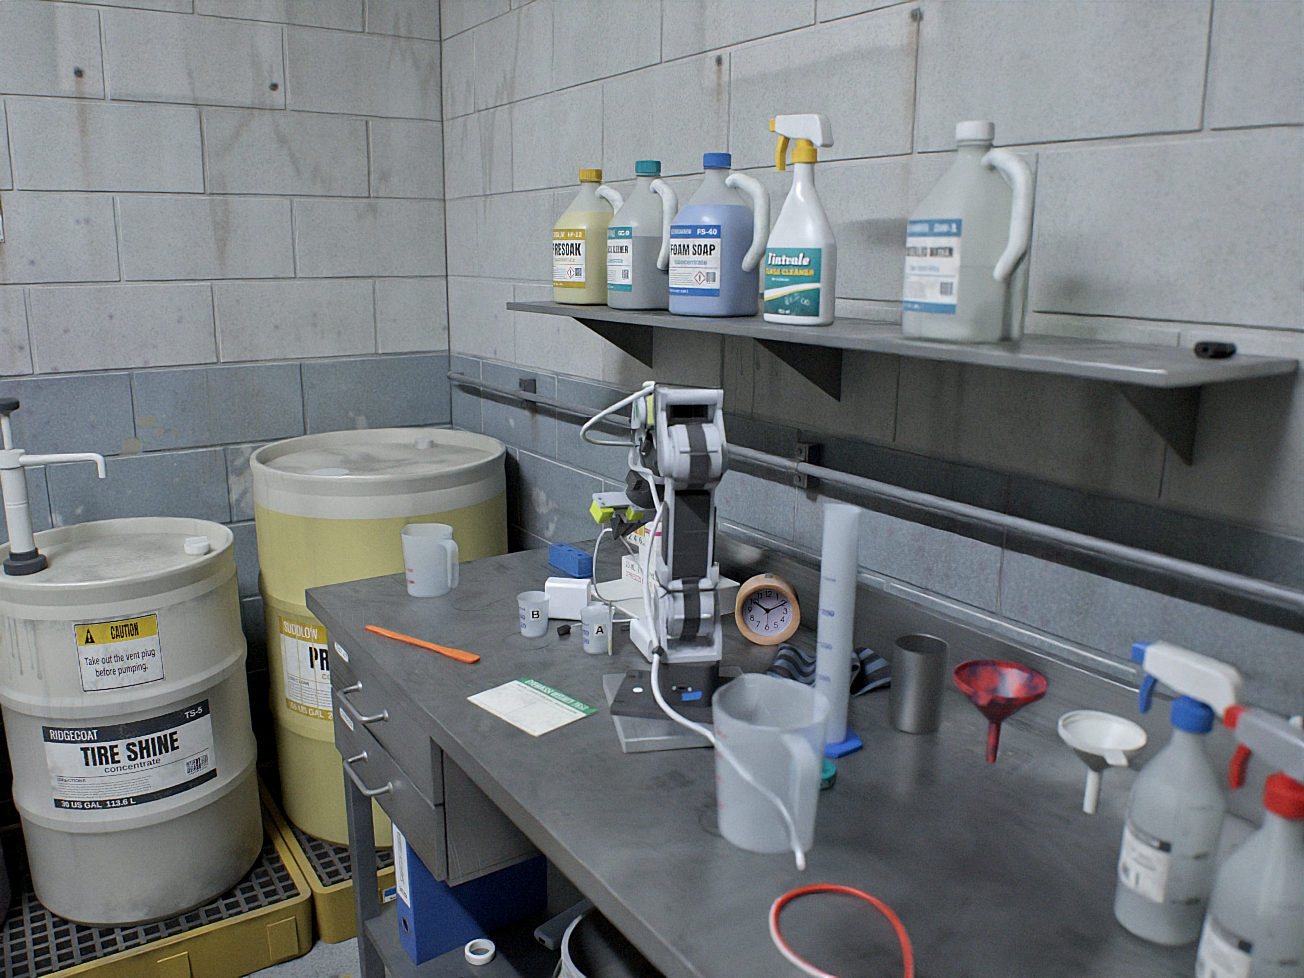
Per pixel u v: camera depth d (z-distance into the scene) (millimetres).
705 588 1248
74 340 2229
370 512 2073
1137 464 1138
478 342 2589
